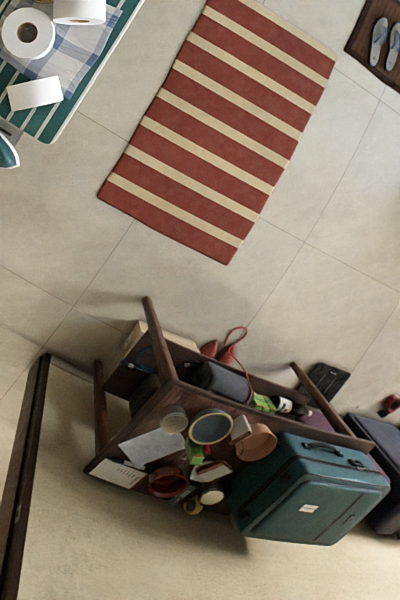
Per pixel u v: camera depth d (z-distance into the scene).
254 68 1.934
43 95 0.997
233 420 1.070
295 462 0.899
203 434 1.040
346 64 1.943
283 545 0.889
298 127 1.898
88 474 1.052
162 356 1.305
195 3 1.982
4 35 1.076
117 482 1.041
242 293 1.809
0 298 1.815
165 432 1.074
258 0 1.983
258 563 0.785
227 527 0.964
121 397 1.509
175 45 1.959
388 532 0.917
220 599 0.611
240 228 1.842
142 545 0.807
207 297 1.810
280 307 1.795
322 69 1.931
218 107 1.914
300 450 0.958
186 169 1.880
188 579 0.687
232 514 0.988
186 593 0.628
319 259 1.823
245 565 0.772
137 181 1.875
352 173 1.876
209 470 1.000
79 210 1.869
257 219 1.856
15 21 1.080
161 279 1.825
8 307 1.809
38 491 0.923
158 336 1.452
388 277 1.798
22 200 1.876
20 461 1.064
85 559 0.701
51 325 1.797
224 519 1.007
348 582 0.673
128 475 1.046
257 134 1.897
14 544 0.688
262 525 0.799
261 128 1.900
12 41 1.075
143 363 1.531
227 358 1.723
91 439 1.285
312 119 1.912
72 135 1.912
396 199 1.853
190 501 1.010
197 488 1.035
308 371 1.739
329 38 1.959
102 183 1.884
